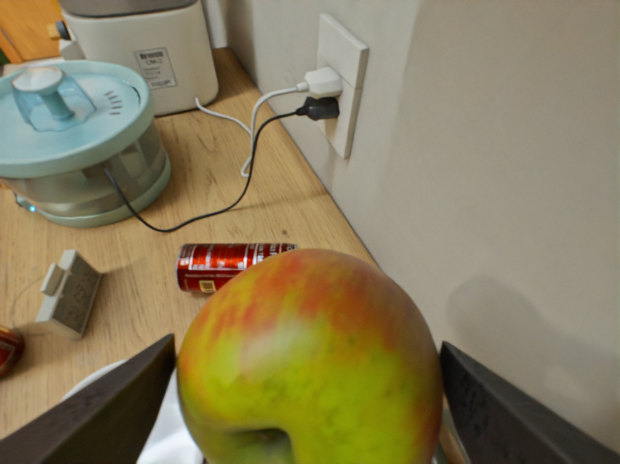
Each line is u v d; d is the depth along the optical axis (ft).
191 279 1.023
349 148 1.134
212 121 1.733
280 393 0.212
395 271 1.148
